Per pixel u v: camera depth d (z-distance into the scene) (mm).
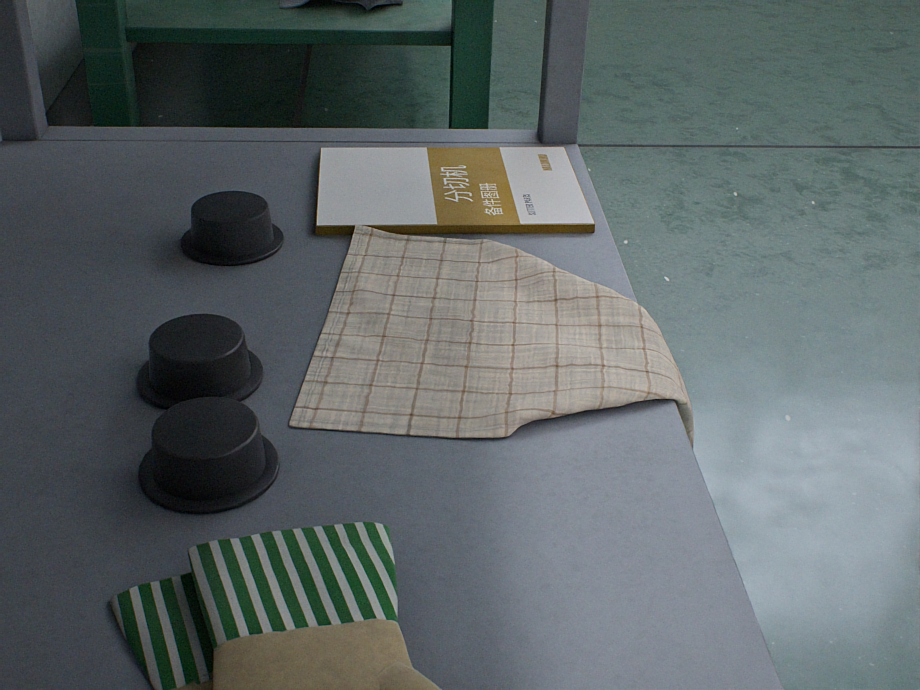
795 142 1821
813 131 1864
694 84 2039
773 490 1079
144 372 850
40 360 866
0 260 997
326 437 796
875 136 1854
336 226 1053
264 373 861
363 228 1052
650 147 1785
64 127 1257
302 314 935
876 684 883
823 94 2016
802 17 2418
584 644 641
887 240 1535
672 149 1781
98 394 831
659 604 670
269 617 619
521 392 846
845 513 1054
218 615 618
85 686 606
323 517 725
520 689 613
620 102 1950
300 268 1001
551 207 1101
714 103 1960
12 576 673
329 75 2020
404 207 1090
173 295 955
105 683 608
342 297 958
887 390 1229
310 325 921
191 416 751
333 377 857
